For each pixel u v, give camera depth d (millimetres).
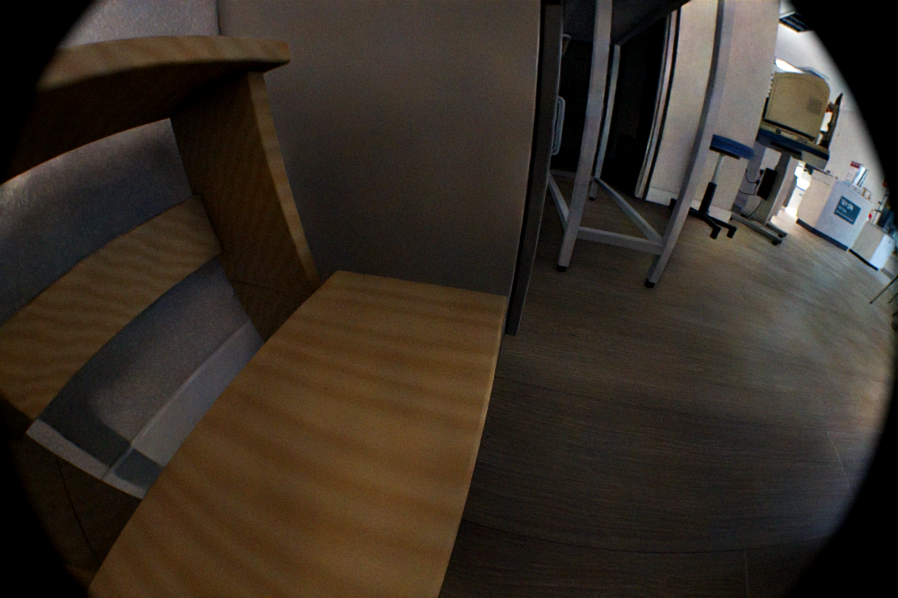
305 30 194
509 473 311
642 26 500
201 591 59
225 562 74
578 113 3245
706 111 332
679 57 806
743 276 693
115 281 152
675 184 1257
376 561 88
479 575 213
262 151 177
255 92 147
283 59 142
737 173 1008
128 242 159
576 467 307
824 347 368
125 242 156
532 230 276
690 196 452
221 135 174
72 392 141
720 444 281
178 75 91
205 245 251
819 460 176
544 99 191
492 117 215
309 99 251
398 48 194
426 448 134
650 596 154
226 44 97
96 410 170
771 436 256
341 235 370
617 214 1108
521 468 315
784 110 654
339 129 268
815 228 1634
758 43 494
